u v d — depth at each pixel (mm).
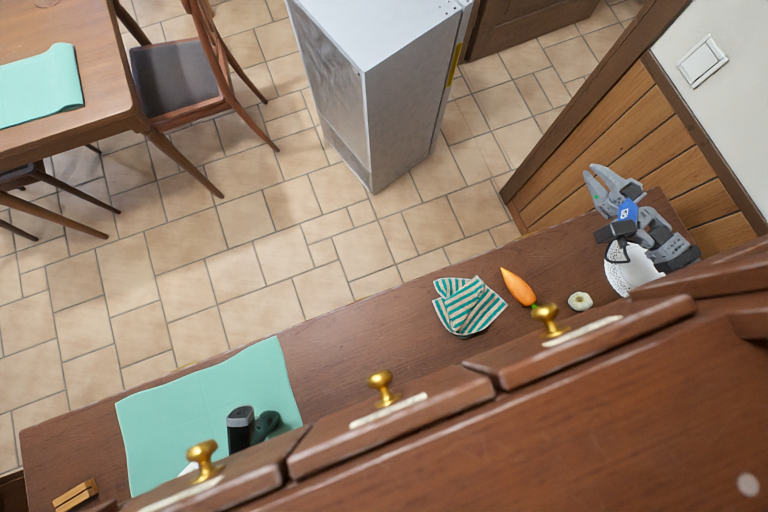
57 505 673
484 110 1916
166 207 1804
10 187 1396
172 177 1842
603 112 1017
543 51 2001
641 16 809
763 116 675
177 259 1741
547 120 1898
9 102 1078
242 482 216
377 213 1786
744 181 745
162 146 1309
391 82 1090
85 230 1632
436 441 204
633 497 197
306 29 1120
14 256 1753
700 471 199
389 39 993
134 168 1857
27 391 1607
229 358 756
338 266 1725
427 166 1843
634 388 210
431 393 243
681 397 208
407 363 750
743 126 711
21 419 1579
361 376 745
